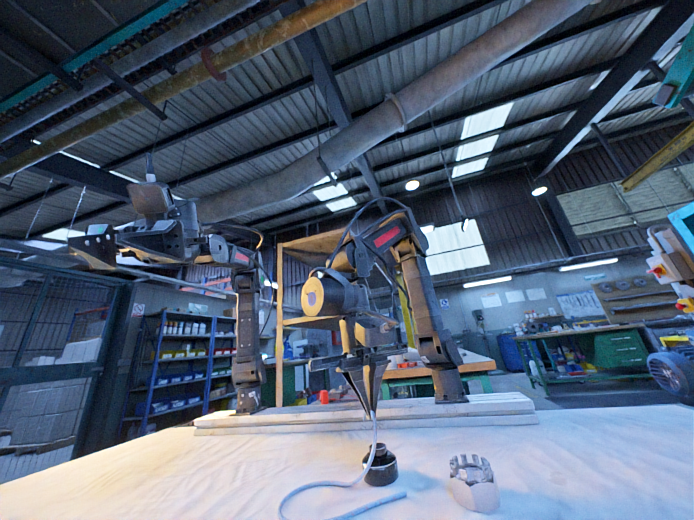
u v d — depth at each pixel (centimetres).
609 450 33.1
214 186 629.6
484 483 25.2
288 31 148.5
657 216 651.2
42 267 304.4
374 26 326.9
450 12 325.3
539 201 753.5
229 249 58.7
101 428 308.2
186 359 401.8
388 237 53.3
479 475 25.5
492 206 792.9
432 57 382.7
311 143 528.7
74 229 723.3
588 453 32.9
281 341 145.0
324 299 34.7
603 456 31.8
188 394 402.6
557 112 552.4
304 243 166.5
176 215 42.1
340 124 403.7
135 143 451.4
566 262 669.0
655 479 26.3
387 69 389.7
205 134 459.8
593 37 396.4
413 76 412.9
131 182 526.9
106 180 485.3
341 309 37.4
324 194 769.7
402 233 58.2
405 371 118.6
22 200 556.7
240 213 279.3
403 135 540.9
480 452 36.7
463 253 773.1
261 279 74.8
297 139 495.7
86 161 475.2
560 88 492.5
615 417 43.8
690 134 357.6
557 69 449.1
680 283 142.1
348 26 321.8
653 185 680.2
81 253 27.9
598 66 452.9
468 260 764.3
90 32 126.9
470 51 226.9
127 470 47.3
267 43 152.8
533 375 408.4
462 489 25.8
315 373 460.6
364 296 40.9
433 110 496.3
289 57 347.4
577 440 36.9
